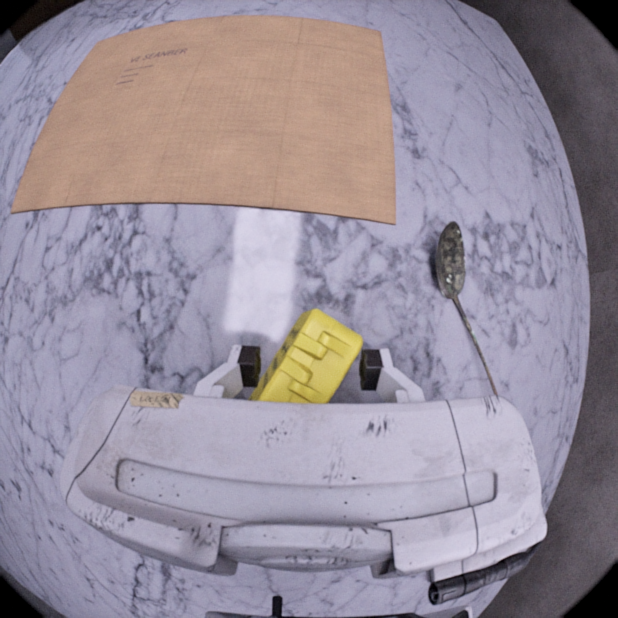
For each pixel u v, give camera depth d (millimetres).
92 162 225
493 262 264
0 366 203
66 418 212
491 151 275
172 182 233
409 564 63
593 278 353
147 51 237
